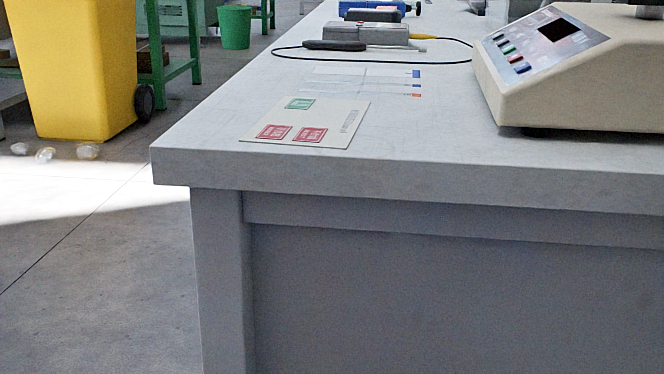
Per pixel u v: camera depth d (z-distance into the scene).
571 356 0.681
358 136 0.604
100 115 2.971
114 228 2.186
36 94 2.959
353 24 1.074
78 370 1.490
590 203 0.542
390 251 0.659
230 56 5.086
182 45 5.517
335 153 0.558
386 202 0.602
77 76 2.895
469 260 0.652
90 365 1.507
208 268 0.642
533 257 0.643
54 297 1.778
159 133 3.186
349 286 0.681
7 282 1.848
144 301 1.766
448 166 0.544
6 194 2.445
